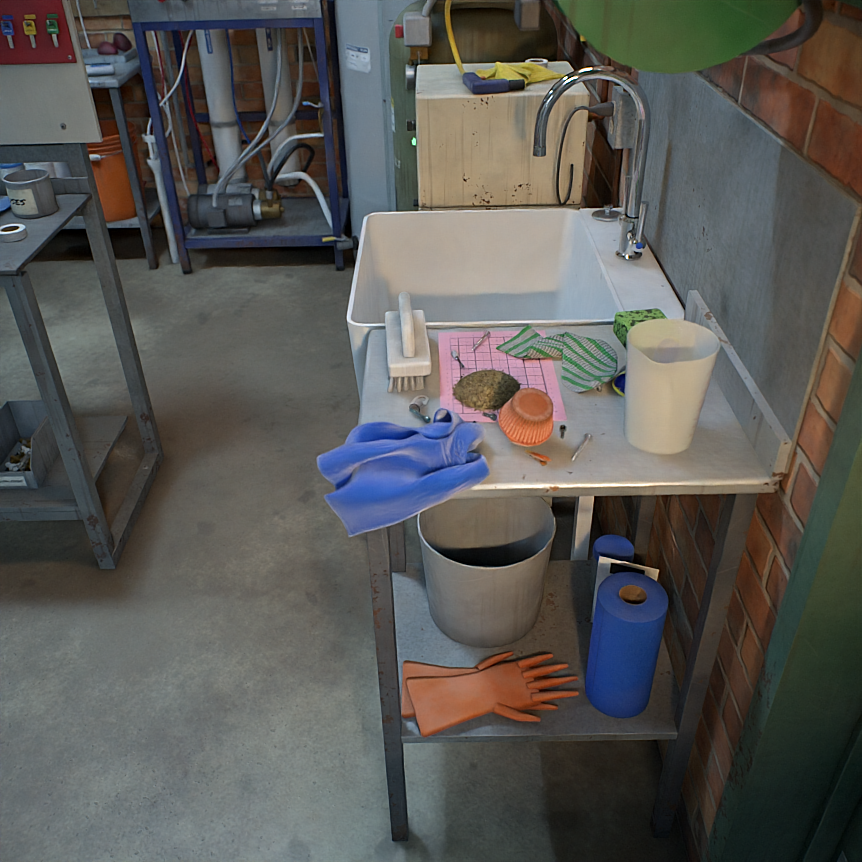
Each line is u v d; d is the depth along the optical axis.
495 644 1.534
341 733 1.763
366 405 1.232
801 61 0.997
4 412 2.234
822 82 0.945
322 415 2.773
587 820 1.592
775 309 1.073
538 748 1.723
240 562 2.200
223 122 3.743
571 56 2.616
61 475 2.176
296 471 2.522
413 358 1.240
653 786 1.647
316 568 2.175
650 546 1.753
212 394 2.899
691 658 1.298
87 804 1.643
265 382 2.957
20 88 1.927
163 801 1.644
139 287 3.646
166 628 2.016
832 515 0.915
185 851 1.560
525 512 1.602
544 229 1.917
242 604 2.076
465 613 1.488
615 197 1.891
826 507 0.929
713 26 0.867
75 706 1.835
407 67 2.326
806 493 1.006
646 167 1.704
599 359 1.316
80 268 3.833
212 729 1.778
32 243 1.794
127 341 2.325
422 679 1.455
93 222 2.130
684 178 1.449
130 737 1.767
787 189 1.030
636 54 0.882
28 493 2.117
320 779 1.676
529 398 1.101
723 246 1.260
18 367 3.086
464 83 1.913
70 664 1.932
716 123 1.281
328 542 2.257
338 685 1.866
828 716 1.107
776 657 1.075
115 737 1.767
